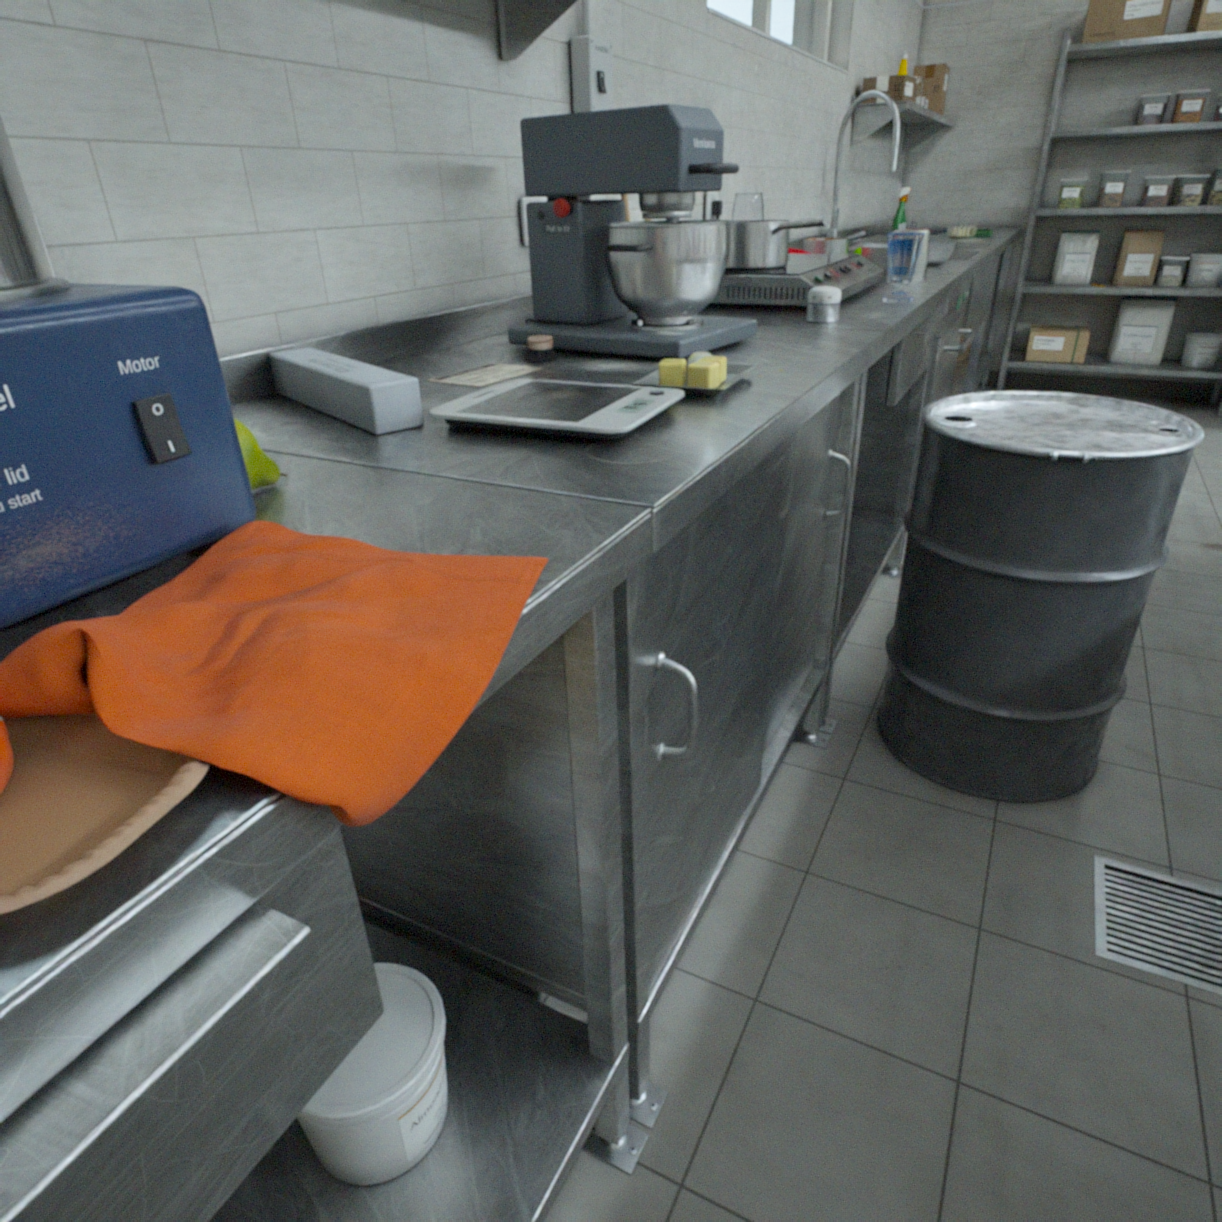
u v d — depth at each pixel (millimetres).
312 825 383
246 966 337
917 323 1782
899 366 1722
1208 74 4009
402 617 491
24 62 804
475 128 1407
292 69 1069
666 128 1156
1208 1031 1203
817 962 1329
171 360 526
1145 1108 1106
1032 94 4351
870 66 3658
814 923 1400
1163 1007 1240
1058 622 1468
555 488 722
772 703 1479
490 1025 1024
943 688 1631
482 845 1018
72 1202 274
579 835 819
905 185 4796
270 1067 398
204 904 335
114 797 357
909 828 1600
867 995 1272
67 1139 276
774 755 1497
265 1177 872
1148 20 3794
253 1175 874
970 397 1705
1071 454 1327
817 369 1164
